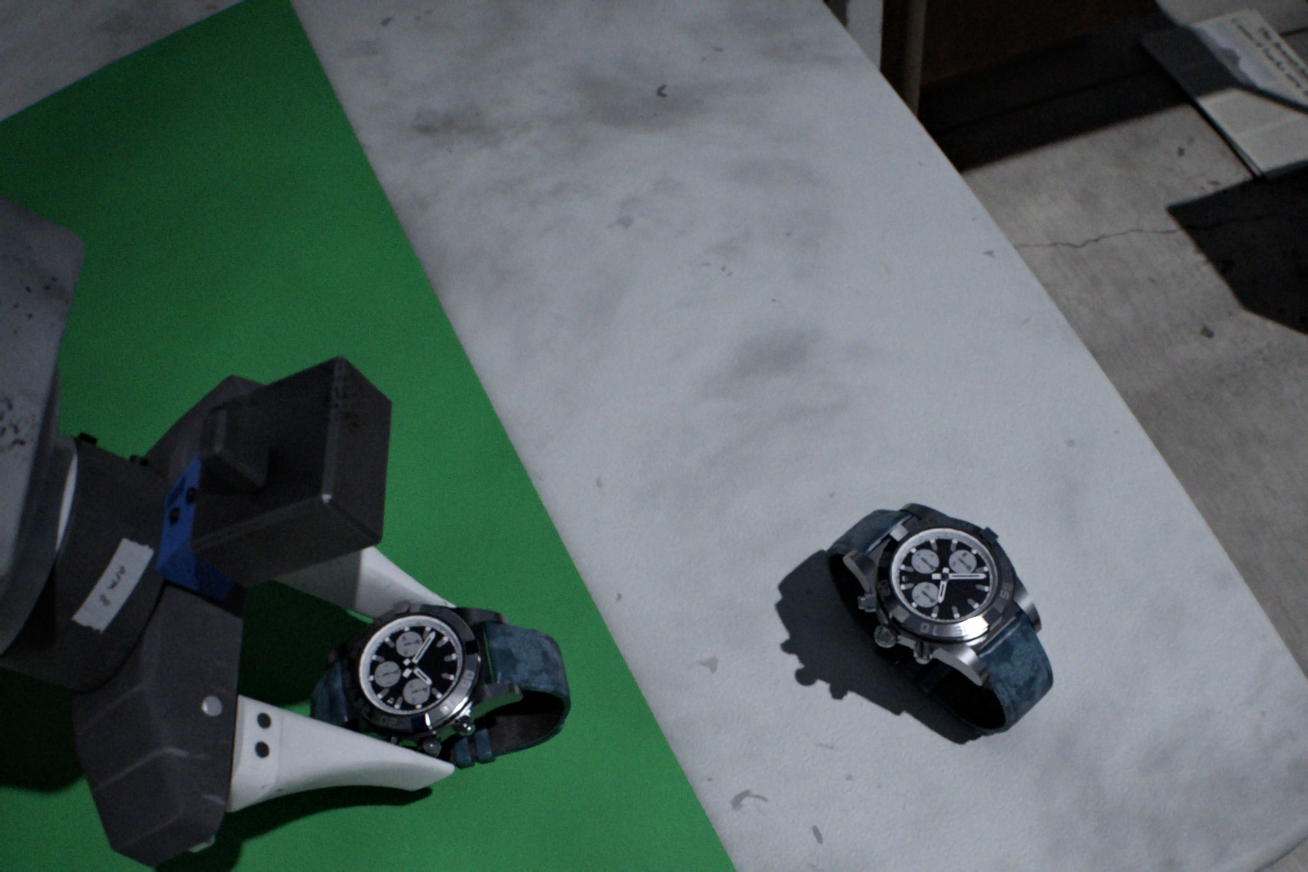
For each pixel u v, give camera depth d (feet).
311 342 1.736
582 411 1.699
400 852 1.488
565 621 1.581
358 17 1.994
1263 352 4.609
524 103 1.902
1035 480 1.653
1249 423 4.503
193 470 1.001
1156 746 1.531
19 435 0.820
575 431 1.689
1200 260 4.756
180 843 1.057
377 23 1.986
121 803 1.057
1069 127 4.998
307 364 1.723
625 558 1.624
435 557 1.615
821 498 1.648
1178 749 1.529
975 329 1.734
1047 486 1.650
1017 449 1.669
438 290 1.776
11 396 0.821
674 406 1.698
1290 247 4.784
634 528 1.638
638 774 1.515
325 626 1.586
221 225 1.821
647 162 1.849
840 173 1.835
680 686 1.565
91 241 1.825
